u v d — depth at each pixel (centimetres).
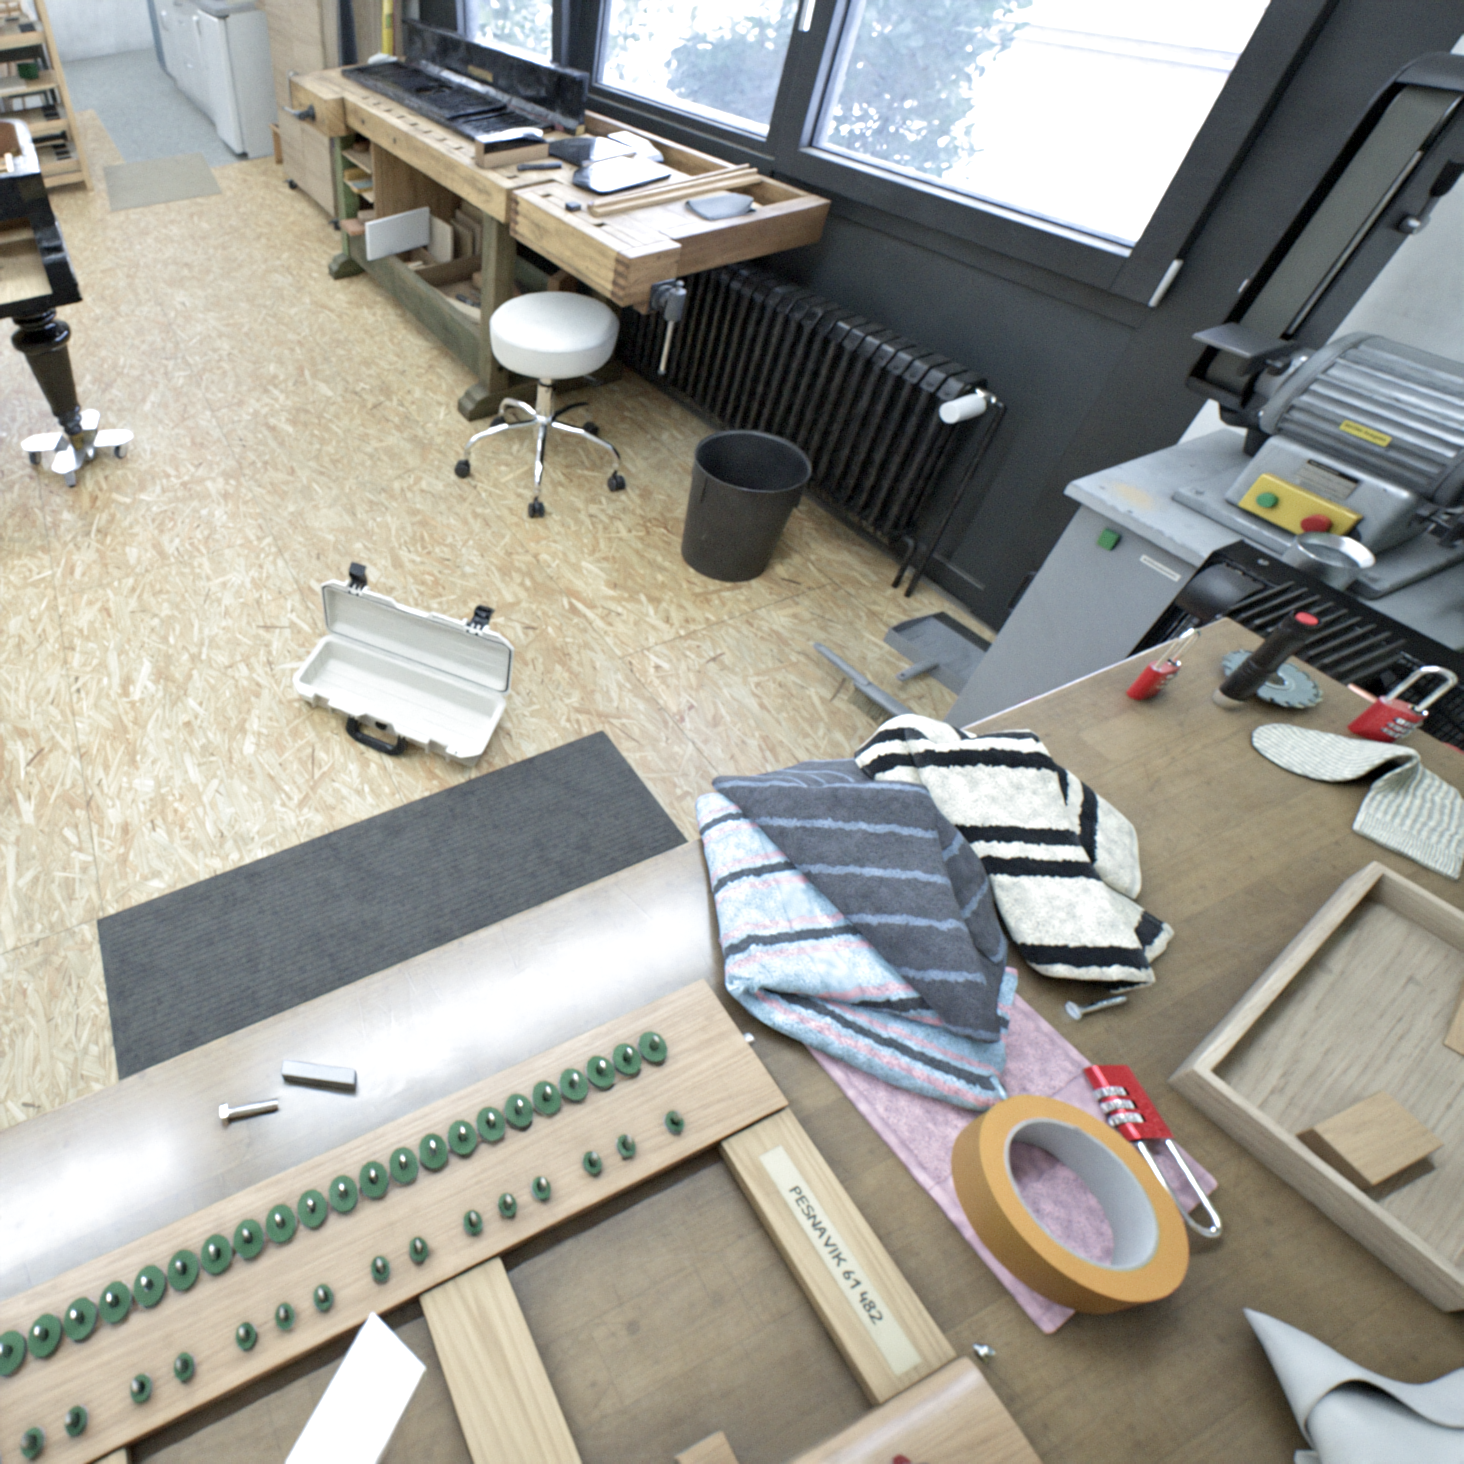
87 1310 55.9
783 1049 66.8
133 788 195.0
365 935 164.2
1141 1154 59.7
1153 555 133.0
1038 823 72.8
